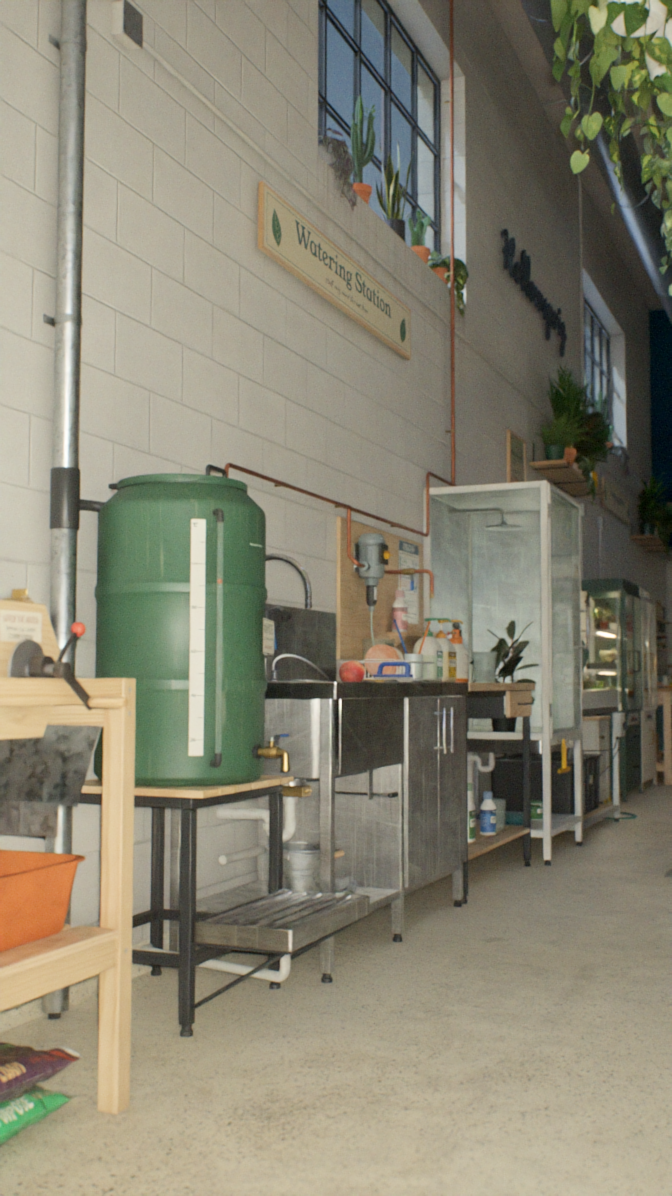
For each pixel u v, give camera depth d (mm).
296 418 4871
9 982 2203
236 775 3254
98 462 3557
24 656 2343
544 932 4345
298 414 4890
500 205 7972
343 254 5281
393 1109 2535
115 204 3675
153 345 3860
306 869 3743
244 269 4472
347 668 4347
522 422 8388
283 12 4850
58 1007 3196
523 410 8424
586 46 7447
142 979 3640
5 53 3200
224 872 4215
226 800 3261
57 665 2314
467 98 7302
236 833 4305
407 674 4523
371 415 5660
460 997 3442
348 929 4388
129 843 2568
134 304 3761
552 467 8581
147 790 3136
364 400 5580
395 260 6024
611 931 4366
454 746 4735
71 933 2477
